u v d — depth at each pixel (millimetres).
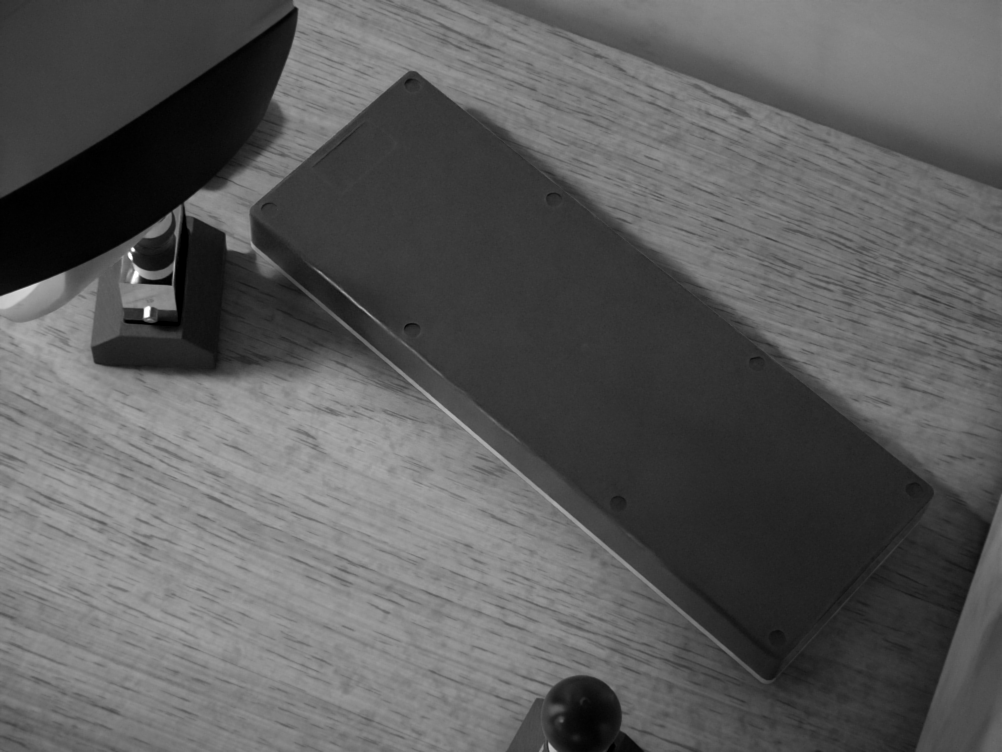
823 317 1066
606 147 1099
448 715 972
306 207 1038
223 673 974
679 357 1017
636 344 1018
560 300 1026
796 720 980
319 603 990
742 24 1097
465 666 982
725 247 1079
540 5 1145
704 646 992
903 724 983
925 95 1089
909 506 993
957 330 1067
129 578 990
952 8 1031
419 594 995
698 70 1140
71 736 958
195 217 1068
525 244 1037
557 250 1037
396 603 992
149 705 966
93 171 459
